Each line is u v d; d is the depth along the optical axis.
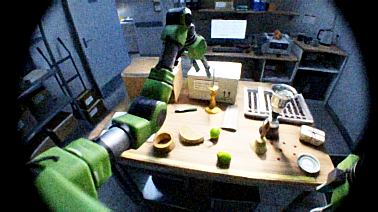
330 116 2.115
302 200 0.703
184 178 0.837
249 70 2.808
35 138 1.479
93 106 2.167
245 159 0.657
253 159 0.654
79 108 1.864
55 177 0.112
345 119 1.789
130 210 1.280
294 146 0.689
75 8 1.833
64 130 1.730
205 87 0.948
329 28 2.078
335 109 2.020
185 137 0.732
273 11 1.938
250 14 2.247
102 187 1.446
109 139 0.295
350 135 1.658
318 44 2.011
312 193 0.648
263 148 0.673
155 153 0.699
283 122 0.822
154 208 1.297
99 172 0.243
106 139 0.292
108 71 2.686
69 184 0.110
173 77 0.466
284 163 0.628
